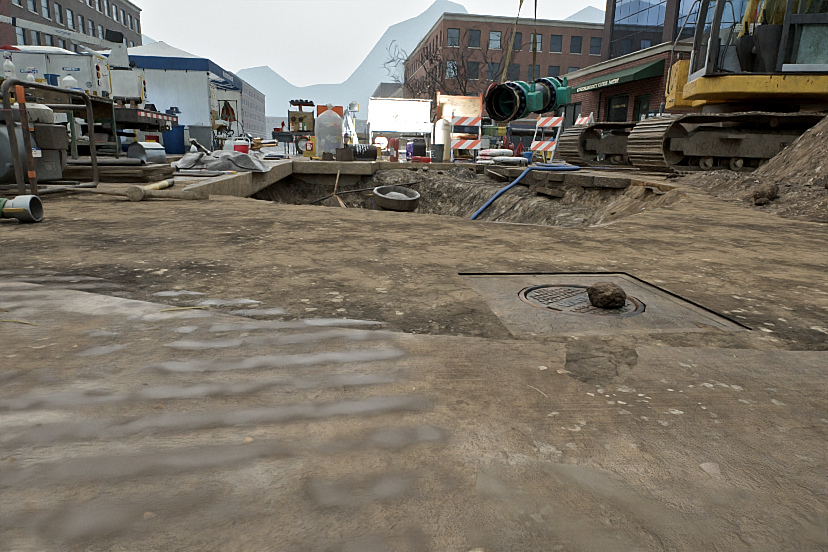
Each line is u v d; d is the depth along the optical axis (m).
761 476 0.407
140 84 10.314
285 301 0.829
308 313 0.773
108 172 3.138
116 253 1.144
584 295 0.931
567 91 8.870
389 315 0.772
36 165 2.269
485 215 7.231
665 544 0.333
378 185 9.082
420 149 10.780
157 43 13.896
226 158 4.850
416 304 0.825
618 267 1.138
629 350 0.665
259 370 0.576
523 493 0.380
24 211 1.503
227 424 0.460
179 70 12.941
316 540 0.329
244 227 1.546
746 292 0.955
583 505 0.369
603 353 0.651
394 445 0.435
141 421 0.461
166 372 0.561
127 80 10.107
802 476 0.408
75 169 3.115
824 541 0.337
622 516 0.358
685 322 0.787
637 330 0.742
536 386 0.555
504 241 1.428
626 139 9.021
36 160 2.255
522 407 0.509
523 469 0.409
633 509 0.364
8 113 1.956
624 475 0.404
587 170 8.190
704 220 2.040
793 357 0.656
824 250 1.441
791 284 1.026
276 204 2.177
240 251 1.196
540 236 1.531
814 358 0.654
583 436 0.459
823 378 0.595
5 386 0.521
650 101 16.042
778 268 1.176
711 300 0.894
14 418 0.461
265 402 0.504
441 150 10.762
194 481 0.383
